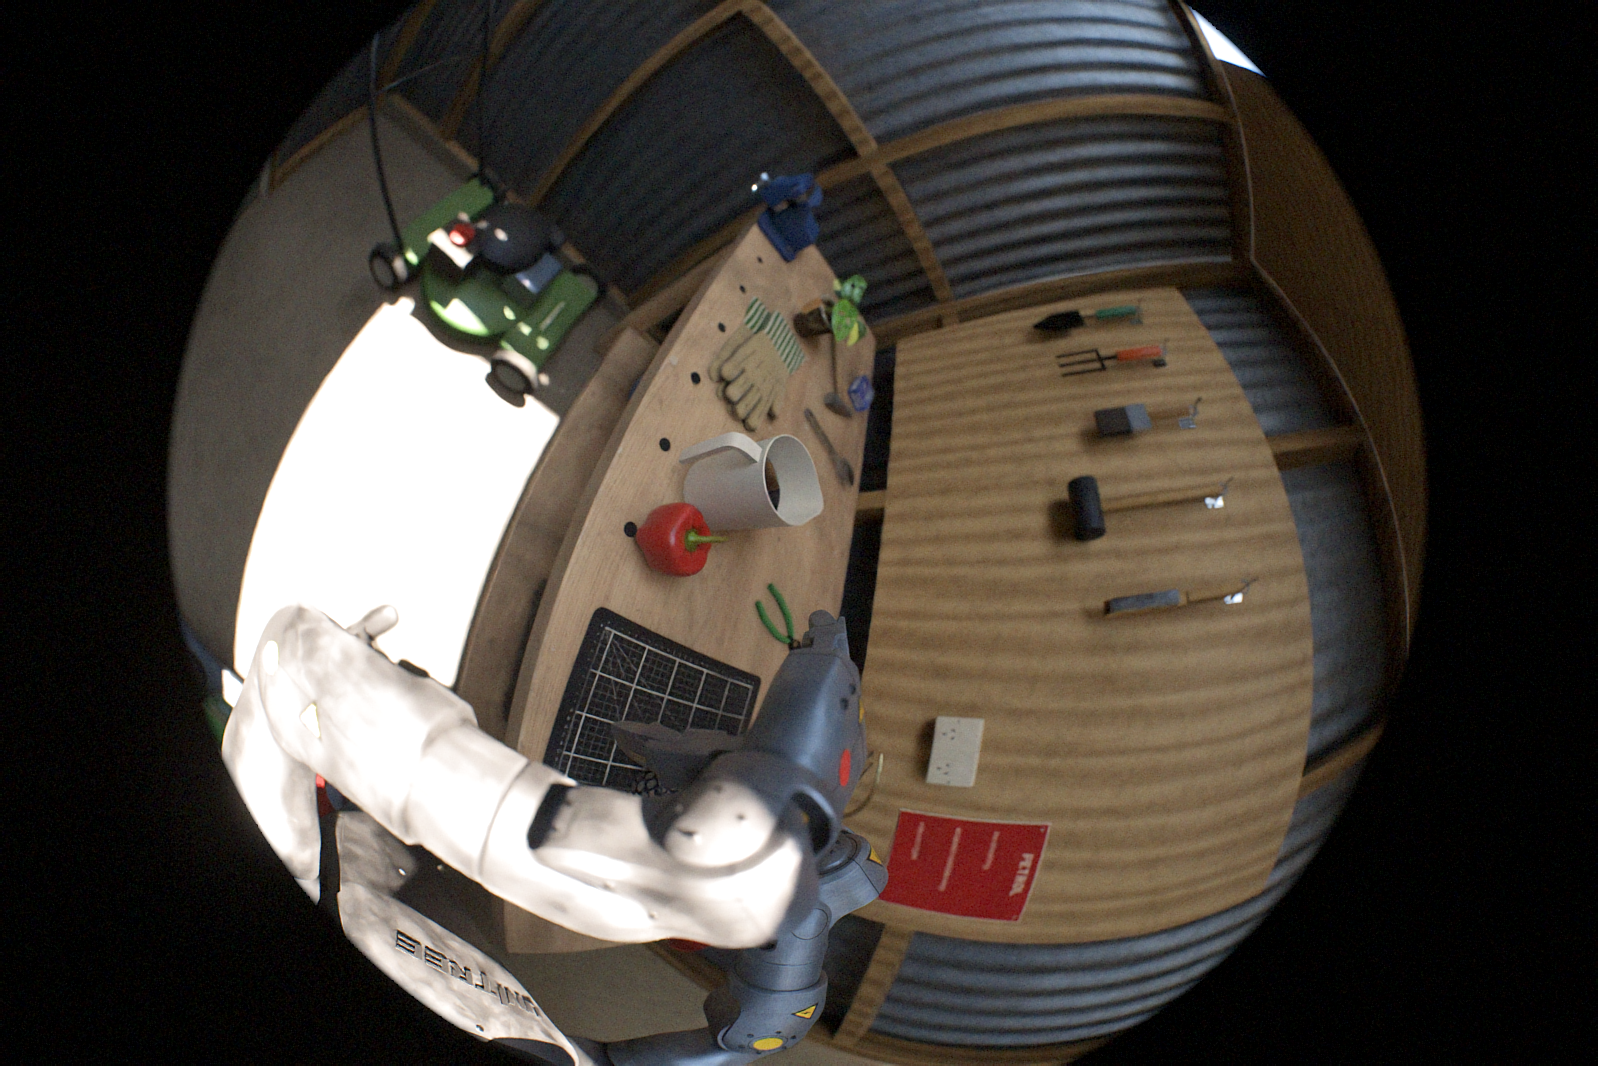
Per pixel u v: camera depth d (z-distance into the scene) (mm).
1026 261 943
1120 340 685
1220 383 481
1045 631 548
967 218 894
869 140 692
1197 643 368
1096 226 739
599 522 395
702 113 709
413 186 557
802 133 756
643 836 85
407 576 694
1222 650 329
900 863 452
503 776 78
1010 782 449
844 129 675
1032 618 573
